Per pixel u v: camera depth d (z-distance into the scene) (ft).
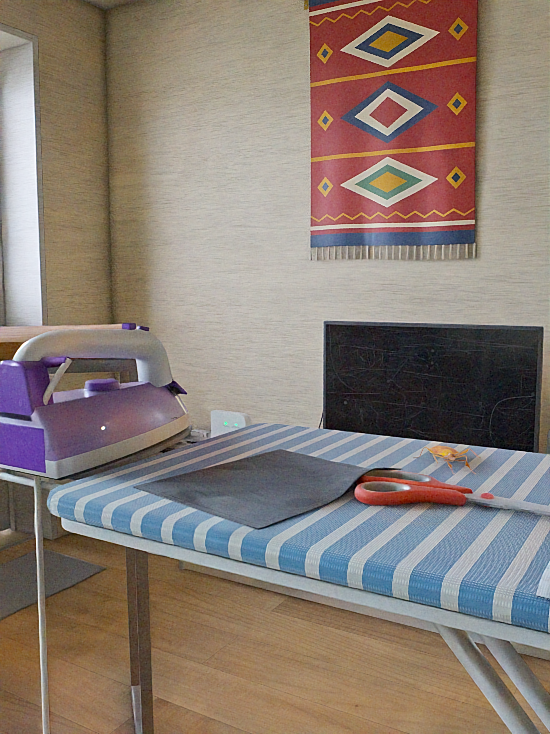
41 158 9.160
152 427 2.661
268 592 8.037
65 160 9.513
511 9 7.158
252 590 8.092
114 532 1.898
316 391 8.826
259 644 6.858
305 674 6.317
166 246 9.821
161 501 1.920
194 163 9.426
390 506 1.870
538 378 6.752
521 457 2.393
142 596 4.301
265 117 8.790
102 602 7.777
